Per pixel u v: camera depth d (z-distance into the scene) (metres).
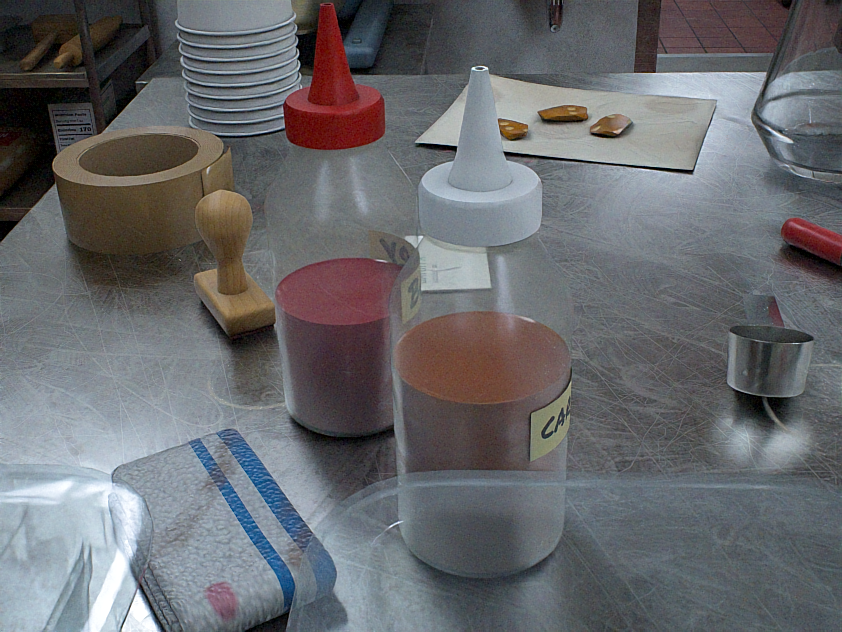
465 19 2.824
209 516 0.441
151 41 2.822
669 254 0.683
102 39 2.617
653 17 2.793
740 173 0.797
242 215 0.590
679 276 0.656
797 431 0.514
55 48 2.664
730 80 0.995
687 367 0.566
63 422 0.537
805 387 0.546
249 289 0.619
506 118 0.915
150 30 2.810
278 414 0.538
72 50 2.493
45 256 0.705
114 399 0.554
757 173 0.796
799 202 0.748
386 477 0.491
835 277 0.650
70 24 2.668
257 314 0.601
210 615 0.397
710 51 4.338
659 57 4.280
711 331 0.598
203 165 0.707
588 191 0.775
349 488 0.485
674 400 0.539
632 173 0.802
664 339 0.591
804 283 0.644
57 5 2.864
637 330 0.601
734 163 0.815
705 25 4.691
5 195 2.706
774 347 0.514
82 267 0.689
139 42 2.730
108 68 2.511
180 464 0.471
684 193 0.767
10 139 2.778
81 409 0.546
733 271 0.660
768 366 0.517
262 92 0.885
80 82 2.433
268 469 0.499
